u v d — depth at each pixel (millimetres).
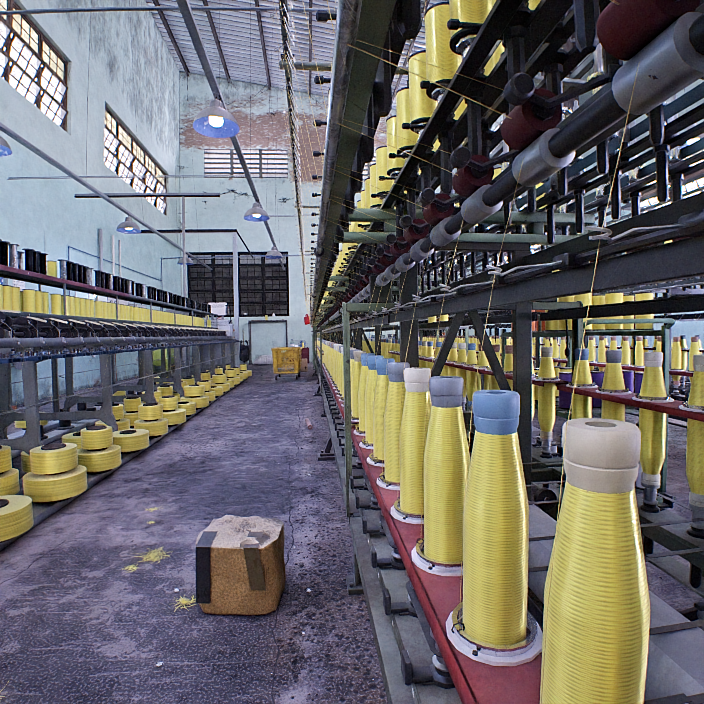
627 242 372
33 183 6677
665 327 2018
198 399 5373
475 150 785
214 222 14953
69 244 7780
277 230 15179
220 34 12542
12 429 4504
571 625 274
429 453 617
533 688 386
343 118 648
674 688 586
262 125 15015
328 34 12027
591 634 266
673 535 1073
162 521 2218
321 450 3371
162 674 1175
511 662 416
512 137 462
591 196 1627
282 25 1311
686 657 608
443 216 768
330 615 1448
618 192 1175
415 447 769
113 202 7213
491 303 694
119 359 9881
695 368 1047
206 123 4127
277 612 1466
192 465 3212
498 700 375
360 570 1251
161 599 1537
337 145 681
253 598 1436
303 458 3373
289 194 15183
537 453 1860
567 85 1655
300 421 4841
